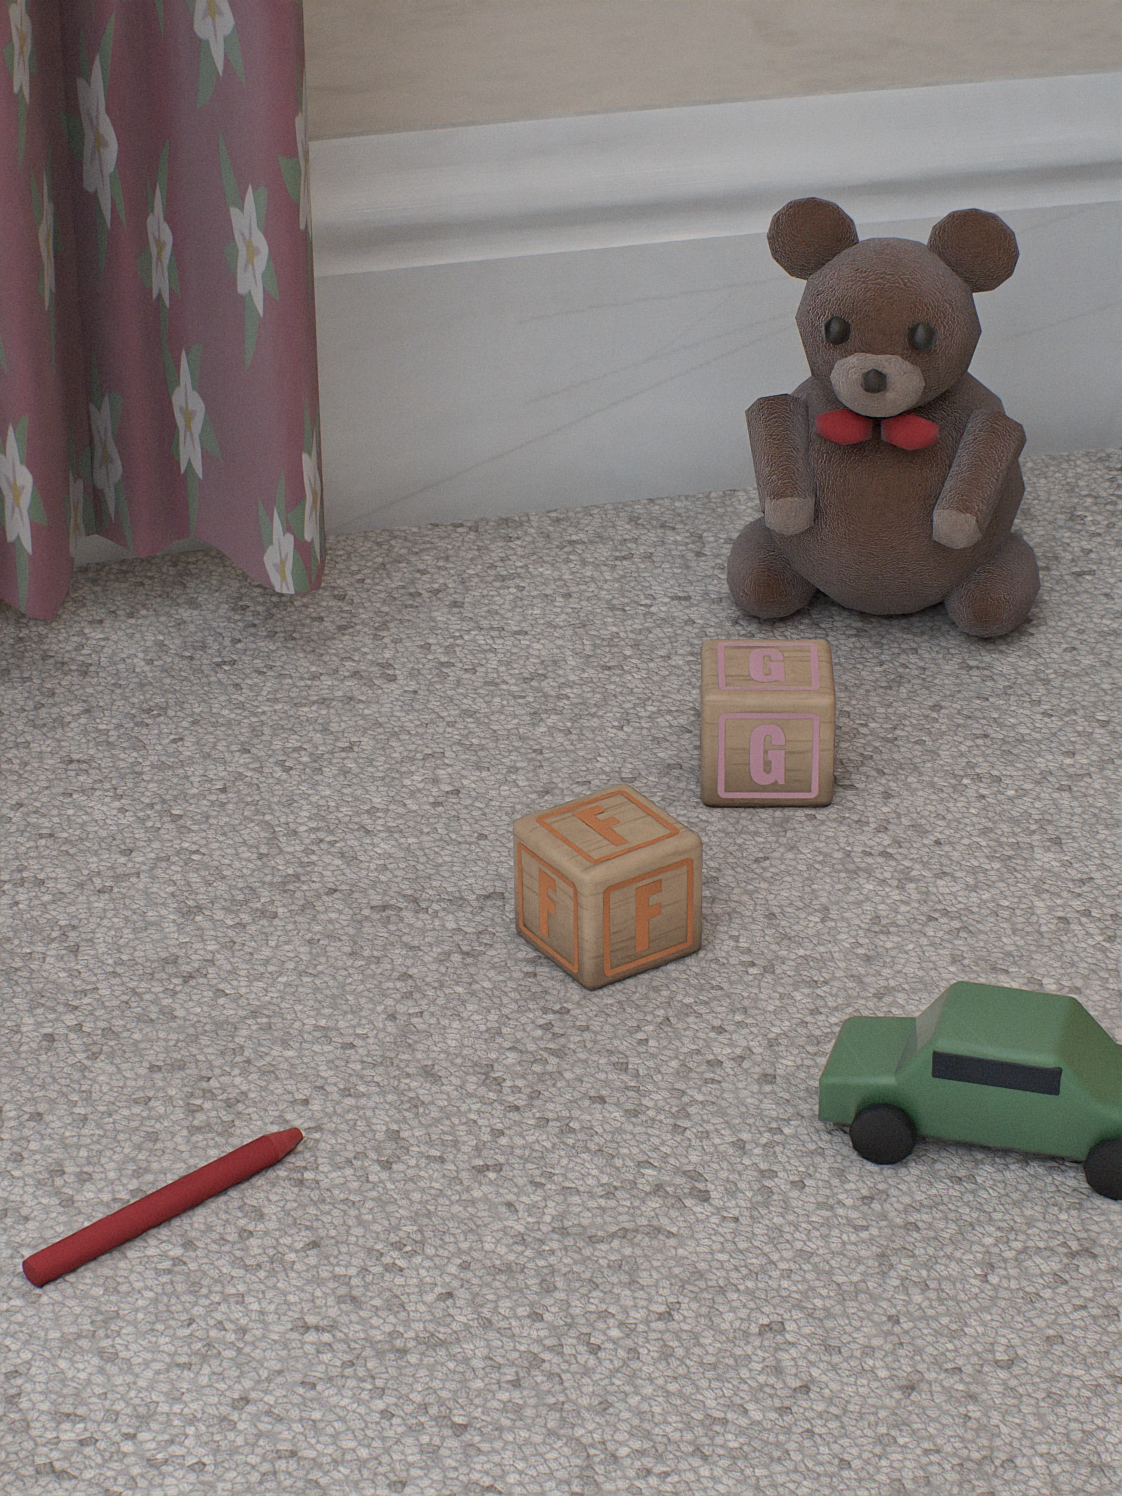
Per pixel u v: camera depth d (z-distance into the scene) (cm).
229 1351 88.9
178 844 110.0
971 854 109.1
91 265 116.2
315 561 116.1
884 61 126.2
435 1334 89.5
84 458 120.0
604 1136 96.8
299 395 113.0
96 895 107.5
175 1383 87.9
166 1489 84.4
